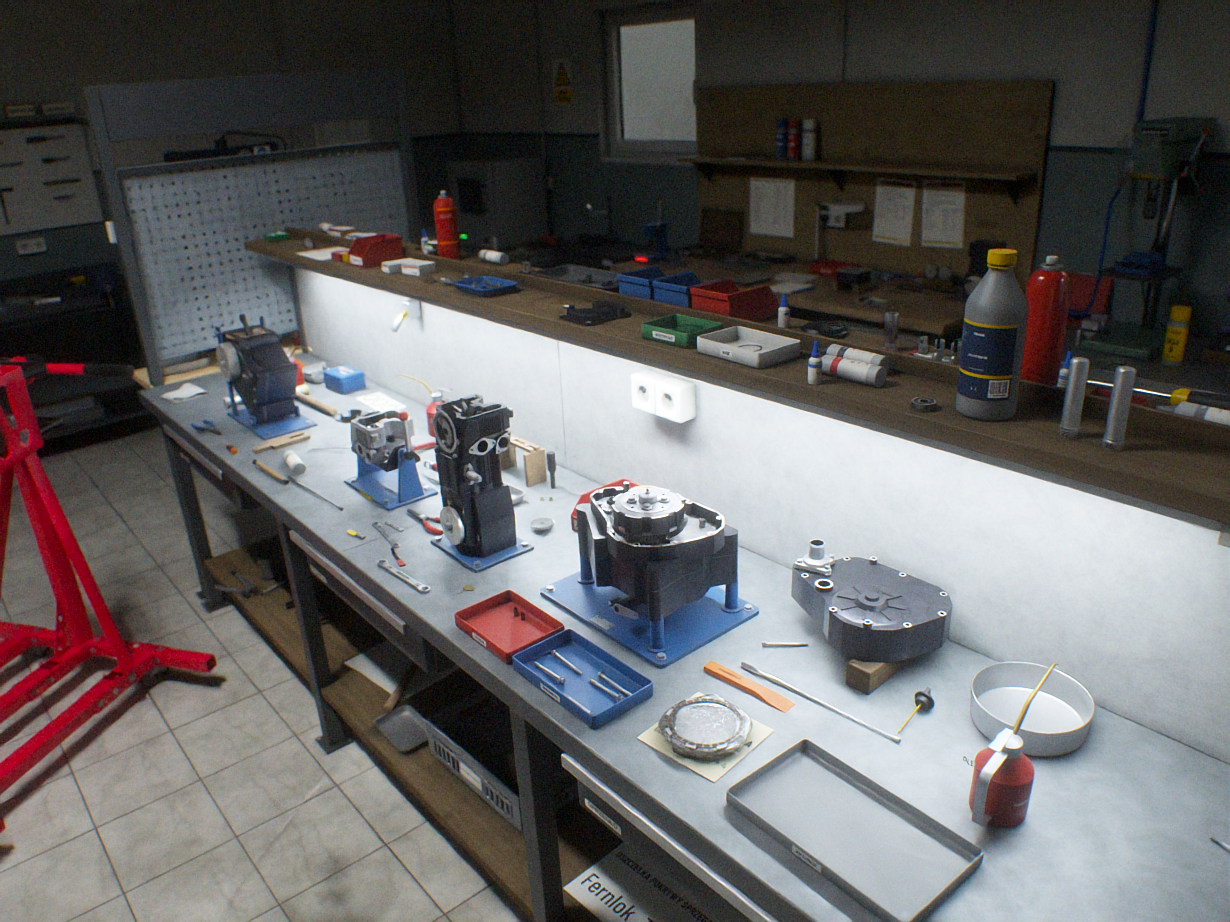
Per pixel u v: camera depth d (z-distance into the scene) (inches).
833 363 58.98
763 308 73.94
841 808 48.69
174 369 133.86
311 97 132.76
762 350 65.65
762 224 193.76
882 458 62.74
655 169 215.54
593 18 216.68
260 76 127.32
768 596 69.24
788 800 49.47
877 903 41.98
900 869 44.64
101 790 103.12
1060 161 144.25
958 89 152.33
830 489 67.18
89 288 196.56
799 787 50.34
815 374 58.08
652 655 62.39
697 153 202.05
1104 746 51.93
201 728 113.09
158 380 129.57
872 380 56.93
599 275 90.78
